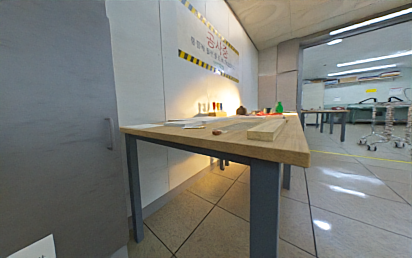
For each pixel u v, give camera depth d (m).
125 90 0.663
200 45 1.157
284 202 0.868
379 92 4.491
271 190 0.215
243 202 0.882
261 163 0.221
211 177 1.232
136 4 0.693
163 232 0.679
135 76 0.701
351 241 0.602
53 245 0.306
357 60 3.354
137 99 0.714
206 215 0.783
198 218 0.761
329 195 0.923
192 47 1.070
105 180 0.387
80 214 0.343
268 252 0.227
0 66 0.244
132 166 0.590
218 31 1.409
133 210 0.618
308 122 4.712
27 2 0.266
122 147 0.660
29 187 0.275
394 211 0.764
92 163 0.360
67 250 0.326
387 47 2.666
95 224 0.371
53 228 0.305
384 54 3.023
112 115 0.396
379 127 3.790
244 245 0.600
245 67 2.181
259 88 2.907
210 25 1.277
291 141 0.218
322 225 0.689
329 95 5.279
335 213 0.765
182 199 0.933
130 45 0.675
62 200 0.316
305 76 4.838
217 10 1.378
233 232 0.666
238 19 1.849
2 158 0.249
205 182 1.148
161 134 0.362
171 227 0.708
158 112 0.827
